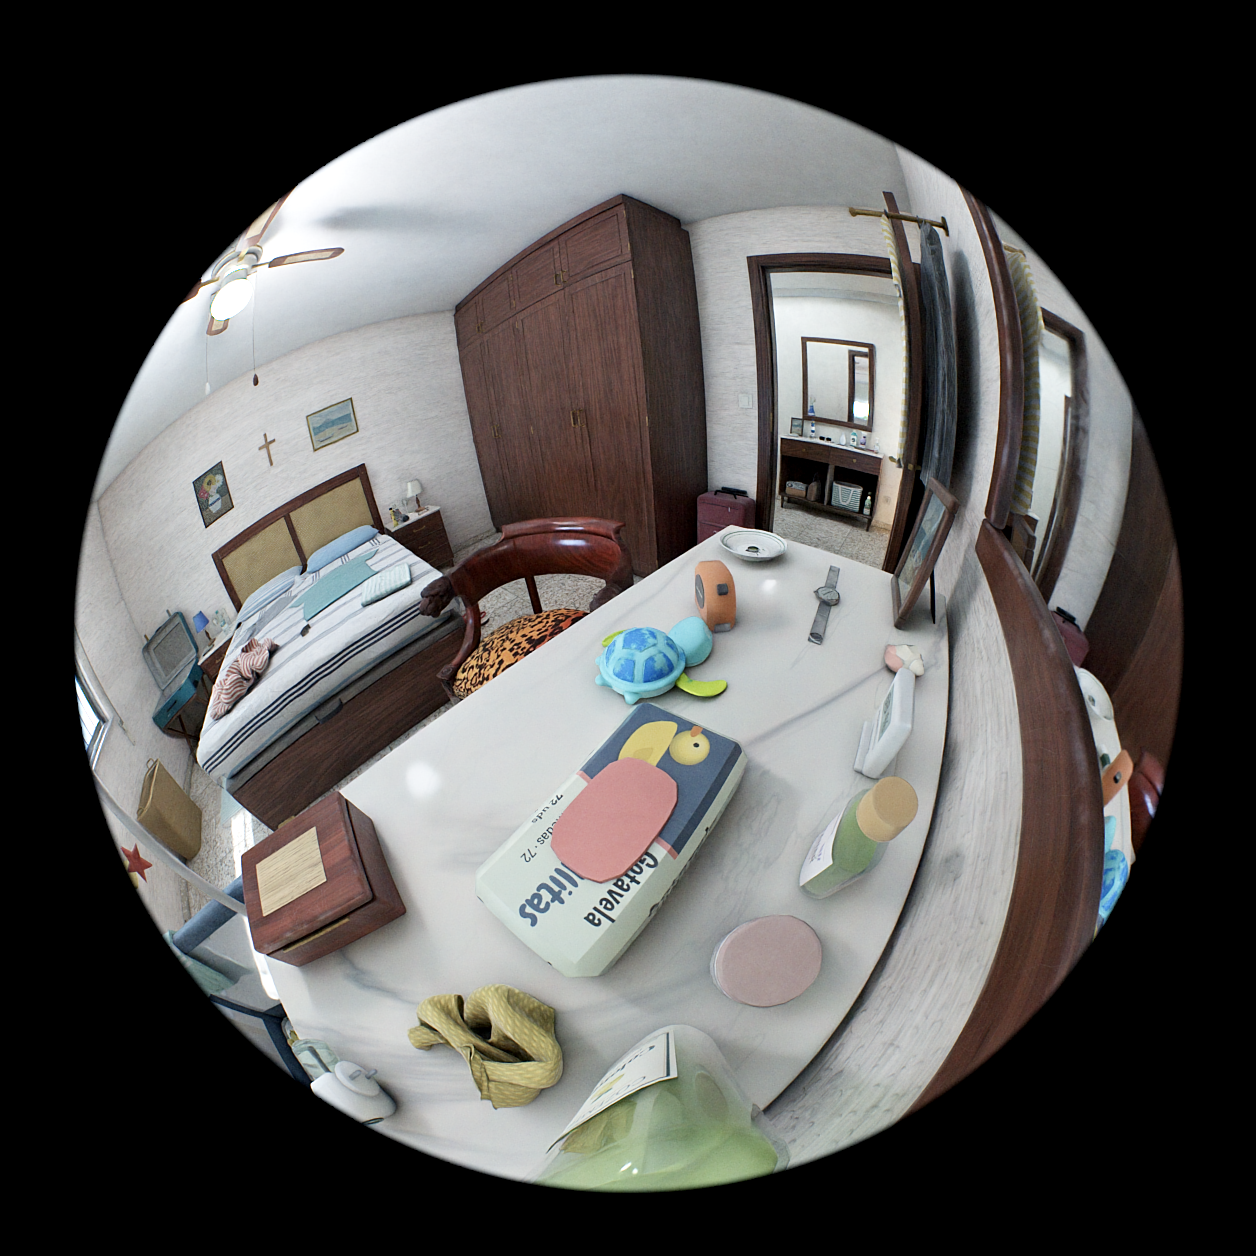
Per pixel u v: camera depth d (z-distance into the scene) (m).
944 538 0.293
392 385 2.020
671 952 0.164
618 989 0.144
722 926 0.175
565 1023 0.121
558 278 1.317
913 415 0.659
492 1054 0.082
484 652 1.053
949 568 0.505
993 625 0.231
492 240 1.025
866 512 2.816
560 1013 0.128
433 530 2.616
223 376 0.644
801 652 0.383
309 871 0.143
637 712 0.271
